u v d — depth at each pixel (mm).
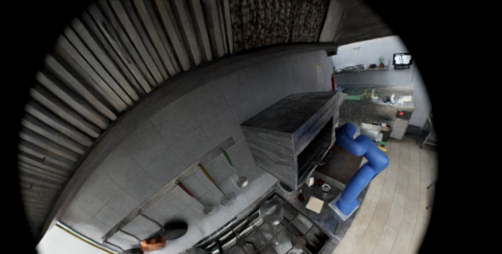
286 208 1004
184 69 312
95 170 359
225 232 905
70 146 188
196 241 896
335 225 523
